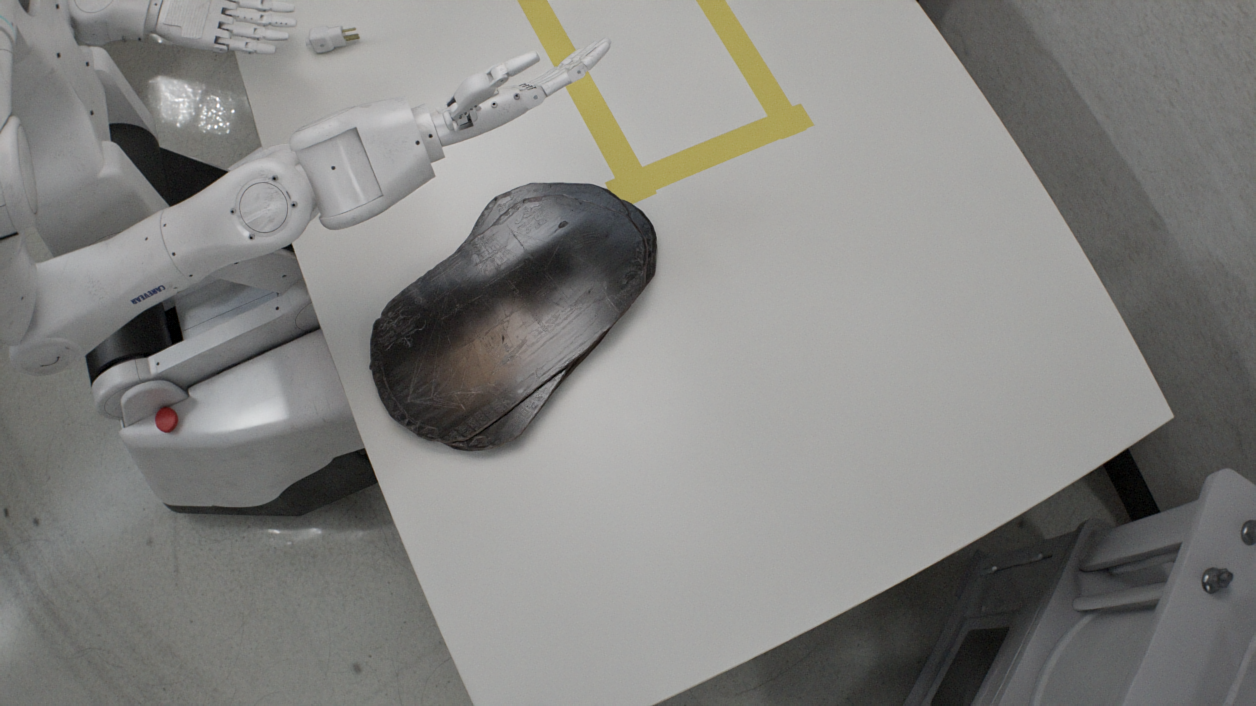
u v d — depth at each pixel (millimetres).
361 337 1023
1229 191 1103
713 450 983
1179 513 960
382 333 999
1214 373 1294
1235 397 1260
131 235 812
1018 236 1053
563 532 960
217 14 1048
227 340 1352
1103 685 960
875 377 1005
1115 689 924
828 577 943
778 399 999
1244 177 1060
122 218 967
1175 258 1286
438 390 977
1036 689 1135
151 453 1403
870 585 940
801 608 934
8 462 1743
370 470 1619
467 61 1128
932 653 1590
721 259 1046
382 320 1004
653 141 1090
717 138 1091
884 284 1036
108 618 1649
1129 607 1078
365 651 1641
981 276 1038
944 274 1039
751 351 1015
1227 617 828
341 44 1129
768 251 1048
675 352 1015
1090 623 1138
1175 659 818
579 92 1111
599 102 1107
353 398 1003
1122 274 1442
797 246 1050
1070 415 989
